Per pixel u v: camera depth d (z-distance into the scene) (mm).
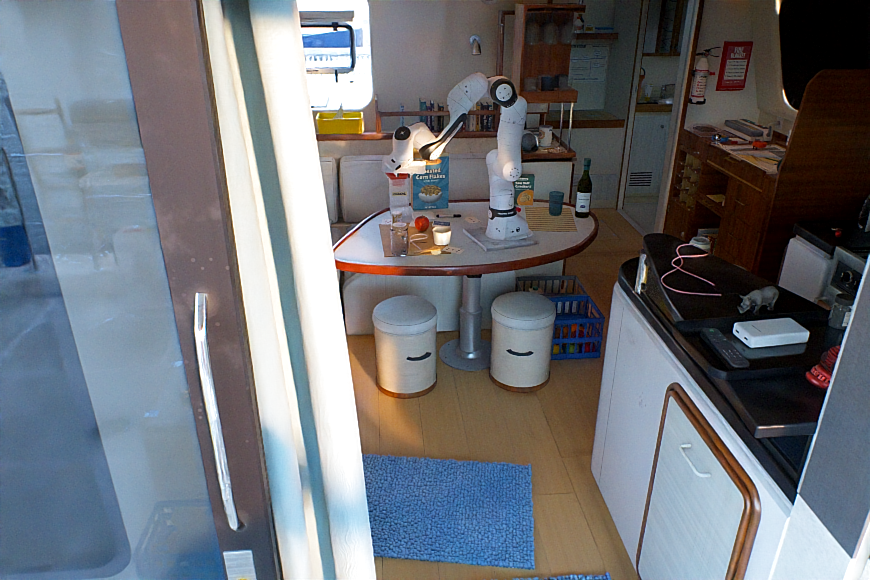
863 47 3305
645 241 2072
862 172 3408
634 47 5165
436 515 2482
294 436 1365
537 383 3234
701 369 1710
